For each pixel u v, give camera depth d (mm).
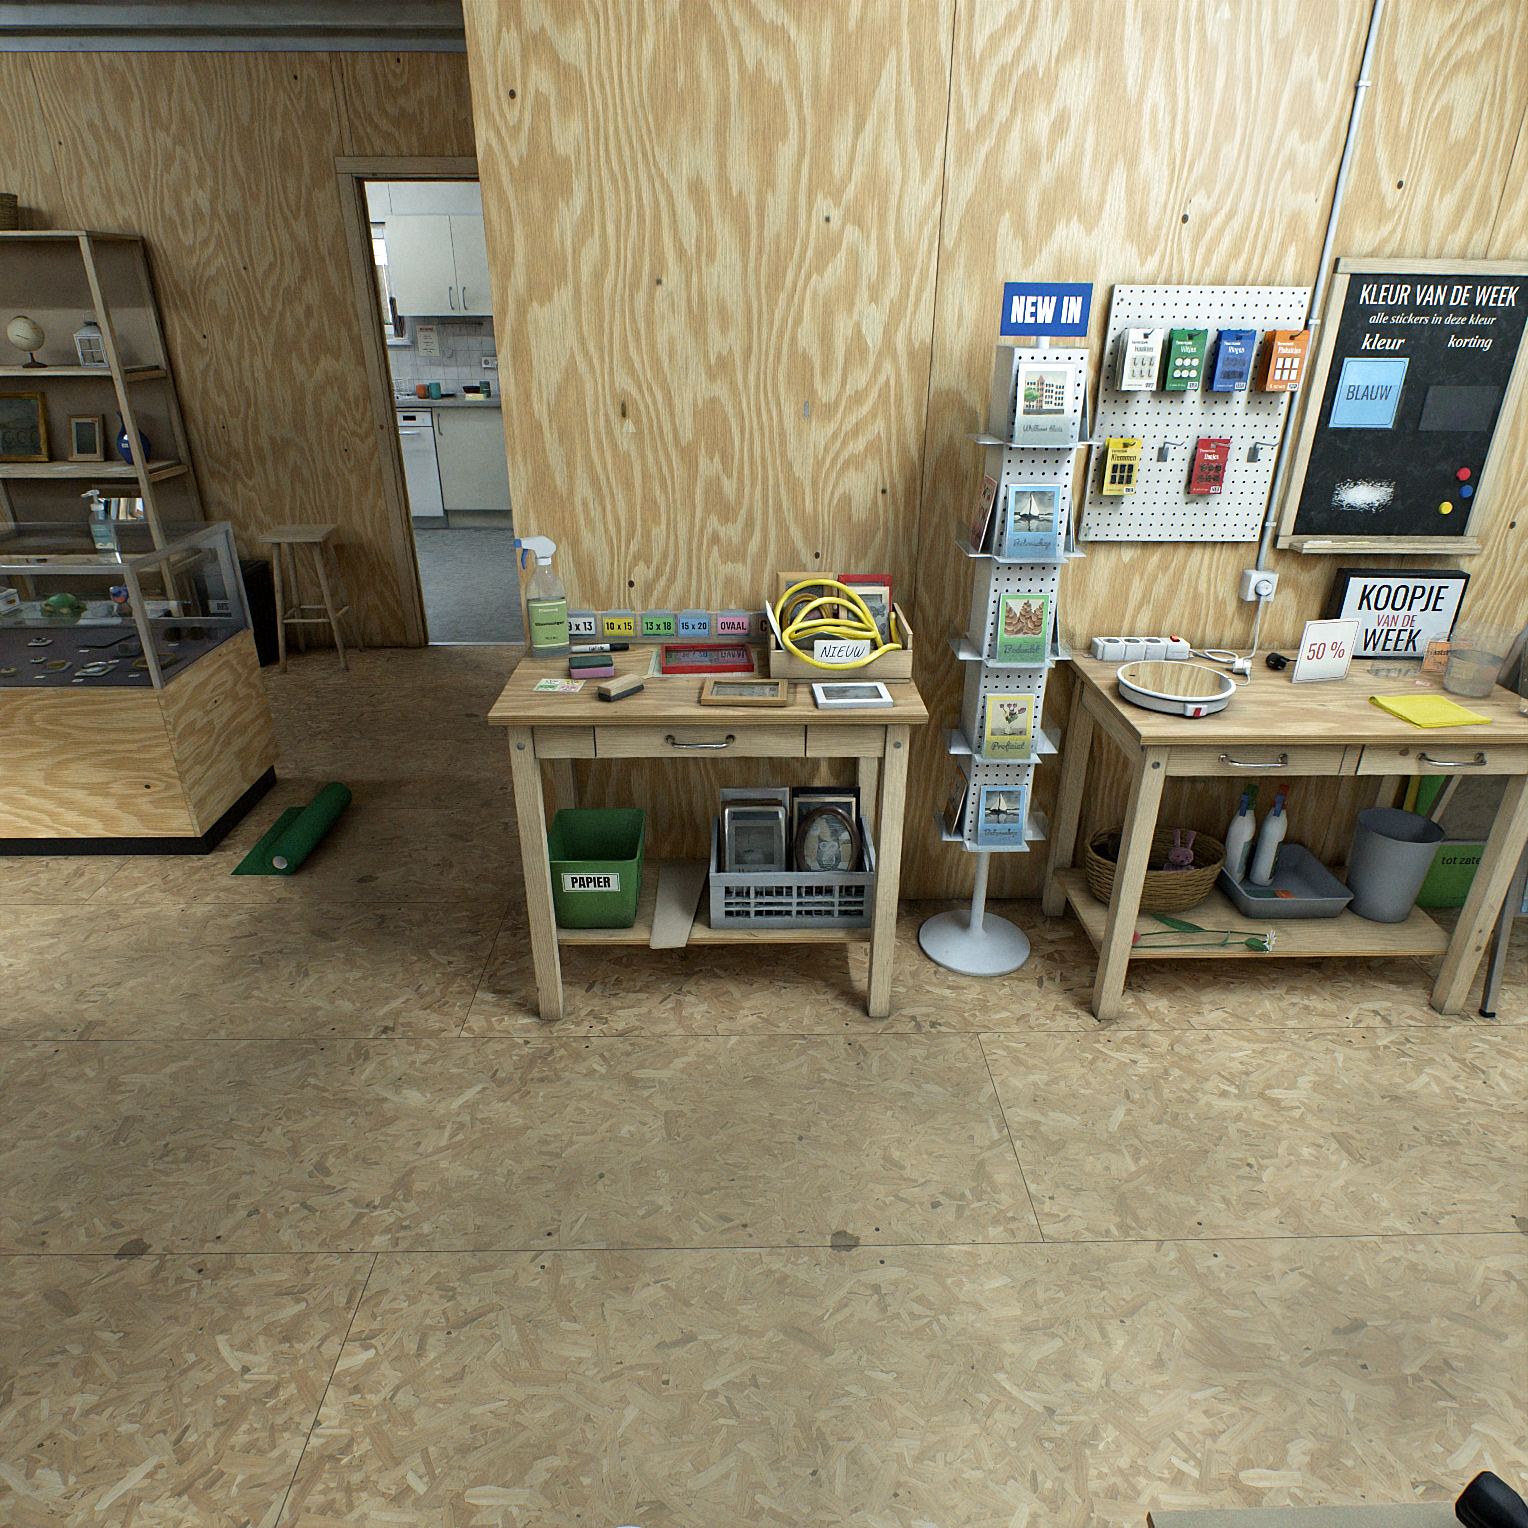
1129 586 2517
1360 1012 2455
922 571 2489
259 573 4646
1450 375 2305
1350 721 2143
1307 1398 1586
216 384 4434
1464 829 2669
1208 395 2303
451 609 5577
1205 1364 1638
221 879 2989
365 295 4286
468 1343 1666
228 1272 1783
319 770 3679
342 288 4281
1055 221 2164
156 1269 1787
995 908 2870
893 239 2172
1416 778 2748
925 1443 1523
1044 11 2001
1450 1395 1590
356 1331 1684
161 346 4322
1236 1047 2339
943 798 2764
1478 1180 1983
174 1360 1633
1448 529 2460
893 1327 1697
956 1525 1420
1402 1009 2466
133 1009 2441
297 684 4492
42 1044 2324
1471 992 2527
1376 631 2479
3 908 2839
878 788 2746
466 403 7041
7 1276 1770
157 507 4640
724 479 2383
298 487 4633
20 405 4414
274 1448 1509
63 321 4294
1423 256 2207
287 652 4894
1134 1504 1445
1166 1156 2040
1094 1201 1937
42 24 3655
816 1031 2385
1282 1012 2454
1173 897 2524
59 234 3809
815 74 2039
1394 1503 1330
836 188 2128
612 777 2714
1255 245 2191
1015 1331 1691
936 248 2182
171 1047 2318
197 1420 1546
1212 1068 2274
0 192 4095
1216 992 2525
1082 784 2654
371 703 4286
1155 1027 2403
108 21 3656
